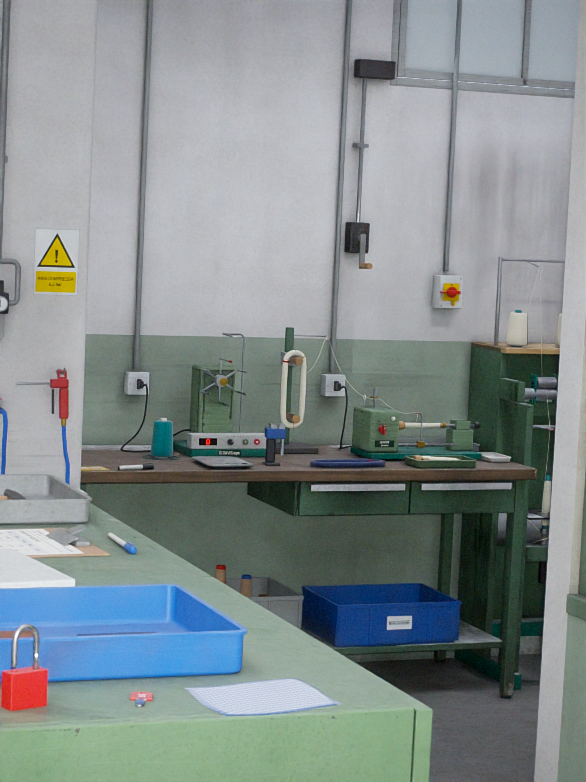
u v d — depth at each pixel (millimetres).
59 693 2059
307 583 7818
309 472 7016
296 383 7711
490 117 7888
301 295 7680
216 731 1991
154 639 2137
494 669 7731
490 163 7909
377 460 7235
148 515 7552
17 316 5711
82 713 1983
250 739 2005
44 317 5740
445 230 7861
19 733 1917
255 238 7588
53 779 1934
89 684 2103
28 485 3364
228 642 2168
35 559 2805
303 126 7609
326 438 7781
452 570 8041
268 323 7644
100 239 7371
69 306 5763
